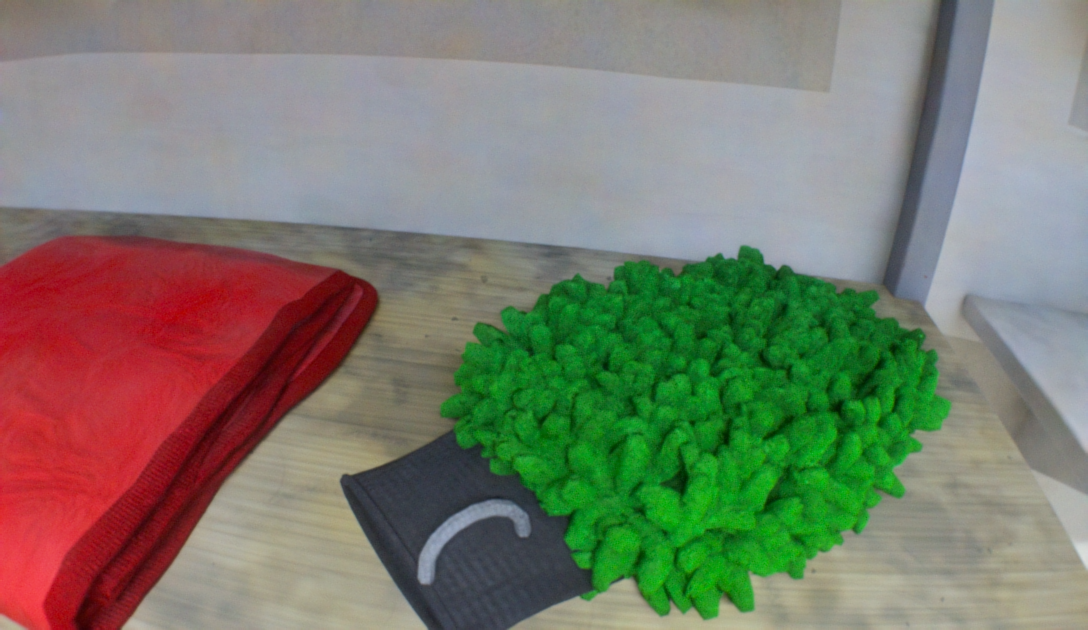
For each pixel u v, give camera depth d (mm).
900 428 277
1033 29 411
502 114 495
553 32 464
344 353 369
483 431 268
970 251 499
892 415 262
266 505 275
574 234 533
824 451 251
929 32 427
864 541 276
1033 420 544
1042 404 389
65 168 548
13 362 267
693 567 222
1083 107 430
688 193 508
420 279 466
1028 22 409
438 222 540
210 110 512
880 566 263
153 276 355
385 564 250
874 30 434
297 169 530
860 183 487
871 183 486
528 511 244
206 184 543
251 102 507
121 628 208
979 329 488
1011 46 420
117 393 263
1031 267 497
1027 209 476
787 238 515
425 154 515
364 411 337
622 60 468
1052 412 376
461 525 214
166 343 296
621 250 535
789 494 238
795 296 336
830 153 480
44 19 481
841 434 254
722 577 234
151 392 267
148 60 495
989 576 254
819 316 325
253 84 500
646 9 450
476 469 262
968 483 309
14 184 561
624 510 233
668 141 492
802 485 235
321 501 281
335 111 505
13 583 181
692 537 229
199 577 236
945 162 440
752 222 512
